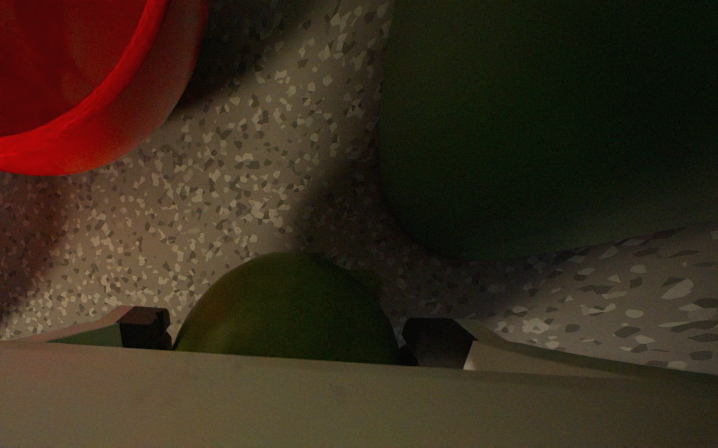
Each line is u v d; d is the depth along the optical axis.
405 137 0.093
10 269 0.159
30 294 0.159
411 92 0.090
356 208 0.130
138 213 0.145
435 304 0.129
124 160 0.144
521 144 0.061
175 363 0.054
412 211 0.107
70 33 0.134
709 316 0.120
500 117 0.061
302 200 0.133
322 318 0.084
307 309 0.085
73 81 0.136
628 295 0.121
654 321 0.121
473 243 0.098
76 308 0.156
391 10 0.123
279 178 0.134
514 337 0.126
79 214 0.150
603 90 0.051
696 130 0.052
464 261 0.125
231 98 0.134
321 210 0.132
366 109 0.126
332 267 0.094
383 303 0.132
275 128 0.132
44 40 0.136
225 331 0.087
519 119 0.059
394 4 0.123
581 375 0.068
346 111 0.127
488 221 0.081
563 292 0.122
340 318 0.084
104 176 0.146
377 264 0.131
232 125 0.135
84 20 0.133
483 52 0.063
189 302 0.146
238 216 0.138
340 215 0.131
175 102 0.109
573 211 0.068
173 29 0.083
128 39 0.130
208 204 0.140
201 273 0.143
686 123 0.051
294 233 0.135
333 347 0.082
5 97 0.135
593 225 0.073
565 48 0.052
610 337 0.122
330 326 0.083
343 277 0.091
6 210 0.156
